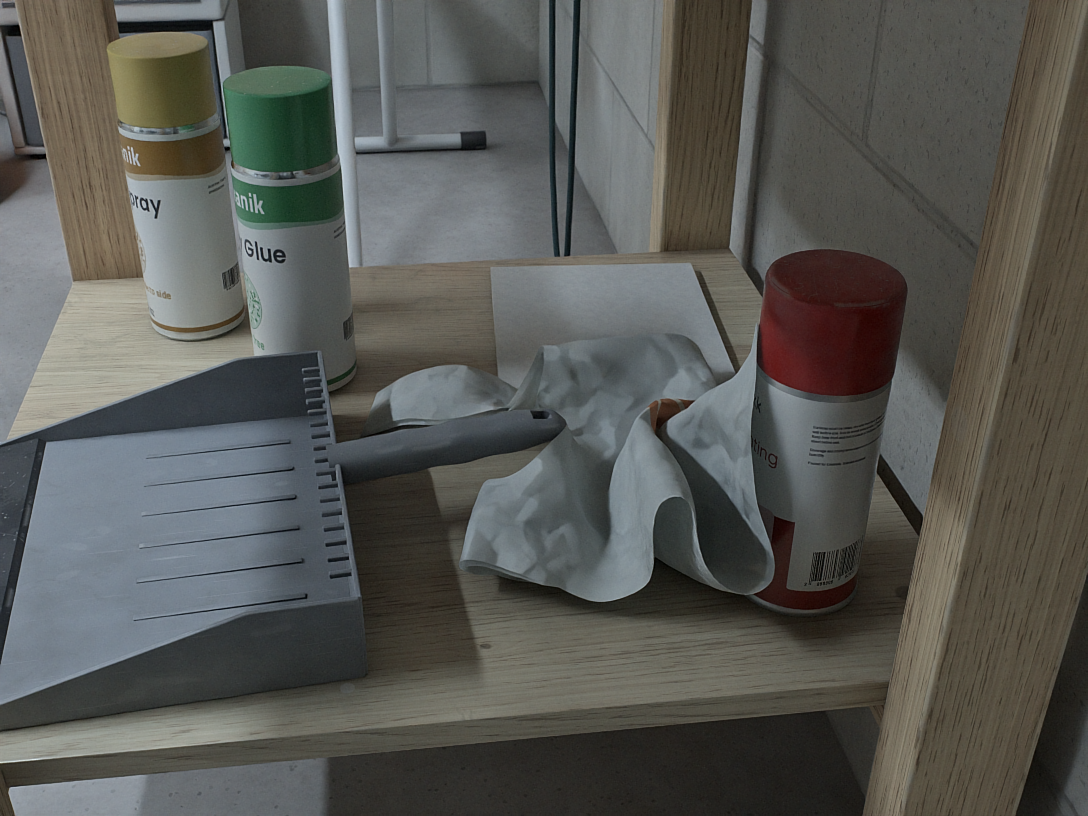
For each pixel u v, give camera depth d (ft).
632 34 4.779
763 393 1.934
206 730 1.853
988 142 2.071
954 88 2.179
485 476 2.430
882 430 1.956
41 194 5.938
